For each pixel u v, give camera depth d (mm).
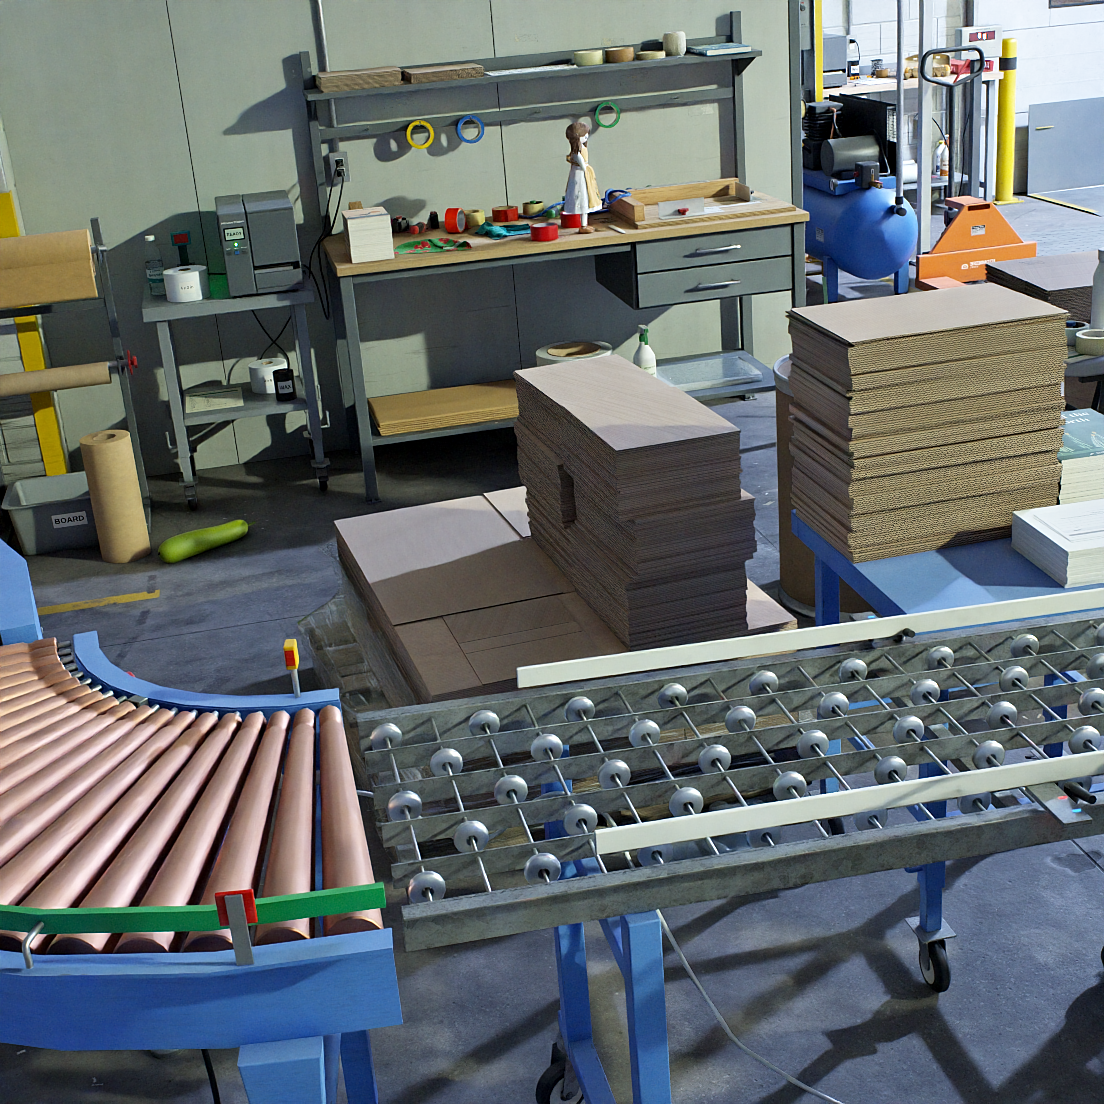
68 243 5504
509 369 6603
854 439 2879
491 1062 2927
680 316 6688
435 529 4332
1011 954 3108
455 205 6315
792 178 6585
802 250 5951
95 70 5849
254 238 5610
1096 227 9247
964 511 2986
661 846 2030
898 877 3383
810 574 4596
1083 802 2084
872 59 10476
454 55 6113
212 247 6164
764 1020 2979
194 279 5684
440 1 6032
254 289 5672
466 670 3494
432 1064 2934
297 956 1832
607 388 3845
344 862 1999
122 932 1863
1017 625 2617
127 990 1875
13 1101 2927
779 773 2211
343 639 4463
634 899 1993
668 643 3529
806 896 3344
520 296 6504
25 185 5934
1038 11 10534
